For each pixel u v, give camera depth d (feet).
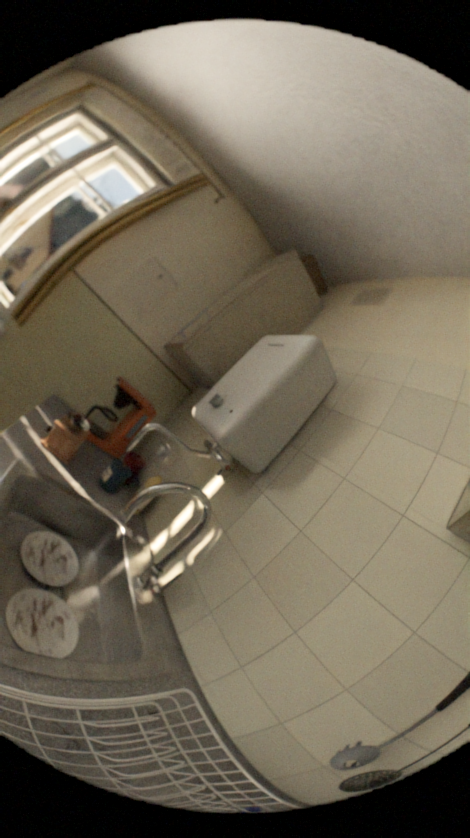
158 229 2.687
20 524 1.212
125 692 0.428
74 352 2.774
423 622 0.488
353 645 0.610
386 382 1.583
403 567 0.756
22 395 2.451
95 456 2.610
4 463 1.104
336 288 3.486
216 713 0.514
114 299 2.830
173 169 2.214
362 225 2.146
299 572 1.092
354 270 2.997
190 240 3.031
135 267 2.793
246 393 1.639
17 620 0.511
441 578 0.581
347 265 3.014
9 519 1.130
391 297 2.282
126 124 1.189
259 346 2.080
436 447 1.018
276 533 1.375
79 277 2.382
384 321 2.092
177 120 1.452
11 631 0.394
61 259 1.929
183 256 3.102
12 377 2.268
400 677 0.331
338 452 1.502
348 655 0.579
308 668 0.618
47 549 1.285
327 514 1.252
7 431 1.346
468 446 0.858
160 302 3.237
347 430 1.569
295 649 0.742
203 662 0.874
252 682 0.660
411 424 1.232
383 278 2.686
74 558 1.455
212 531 1.706
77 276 2.358
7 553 0.877
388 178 1.224
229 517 1.710
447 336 1.386
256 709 0.491
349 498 1.229
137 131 1.304
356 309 2.614
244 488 1.832
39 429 1.868
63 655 0.548
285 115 0.997
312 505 1.361
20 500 1.275
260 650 0.820
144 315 3.184
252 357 2.004
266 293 2.553
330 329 2.682
